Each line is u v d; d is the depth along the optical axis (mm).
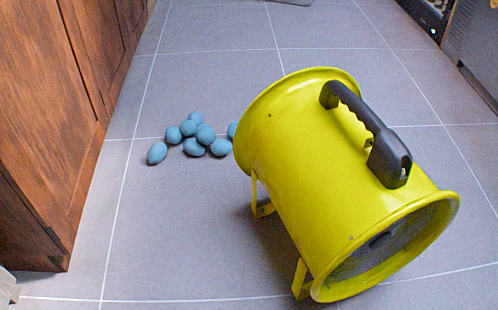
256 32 1798
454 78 1531
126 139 1220
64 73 810
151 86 1450
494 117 1328
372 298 814
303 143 689
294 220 674
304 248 653
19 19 597
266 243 933
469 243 912
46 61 716
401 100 1393
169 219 985
